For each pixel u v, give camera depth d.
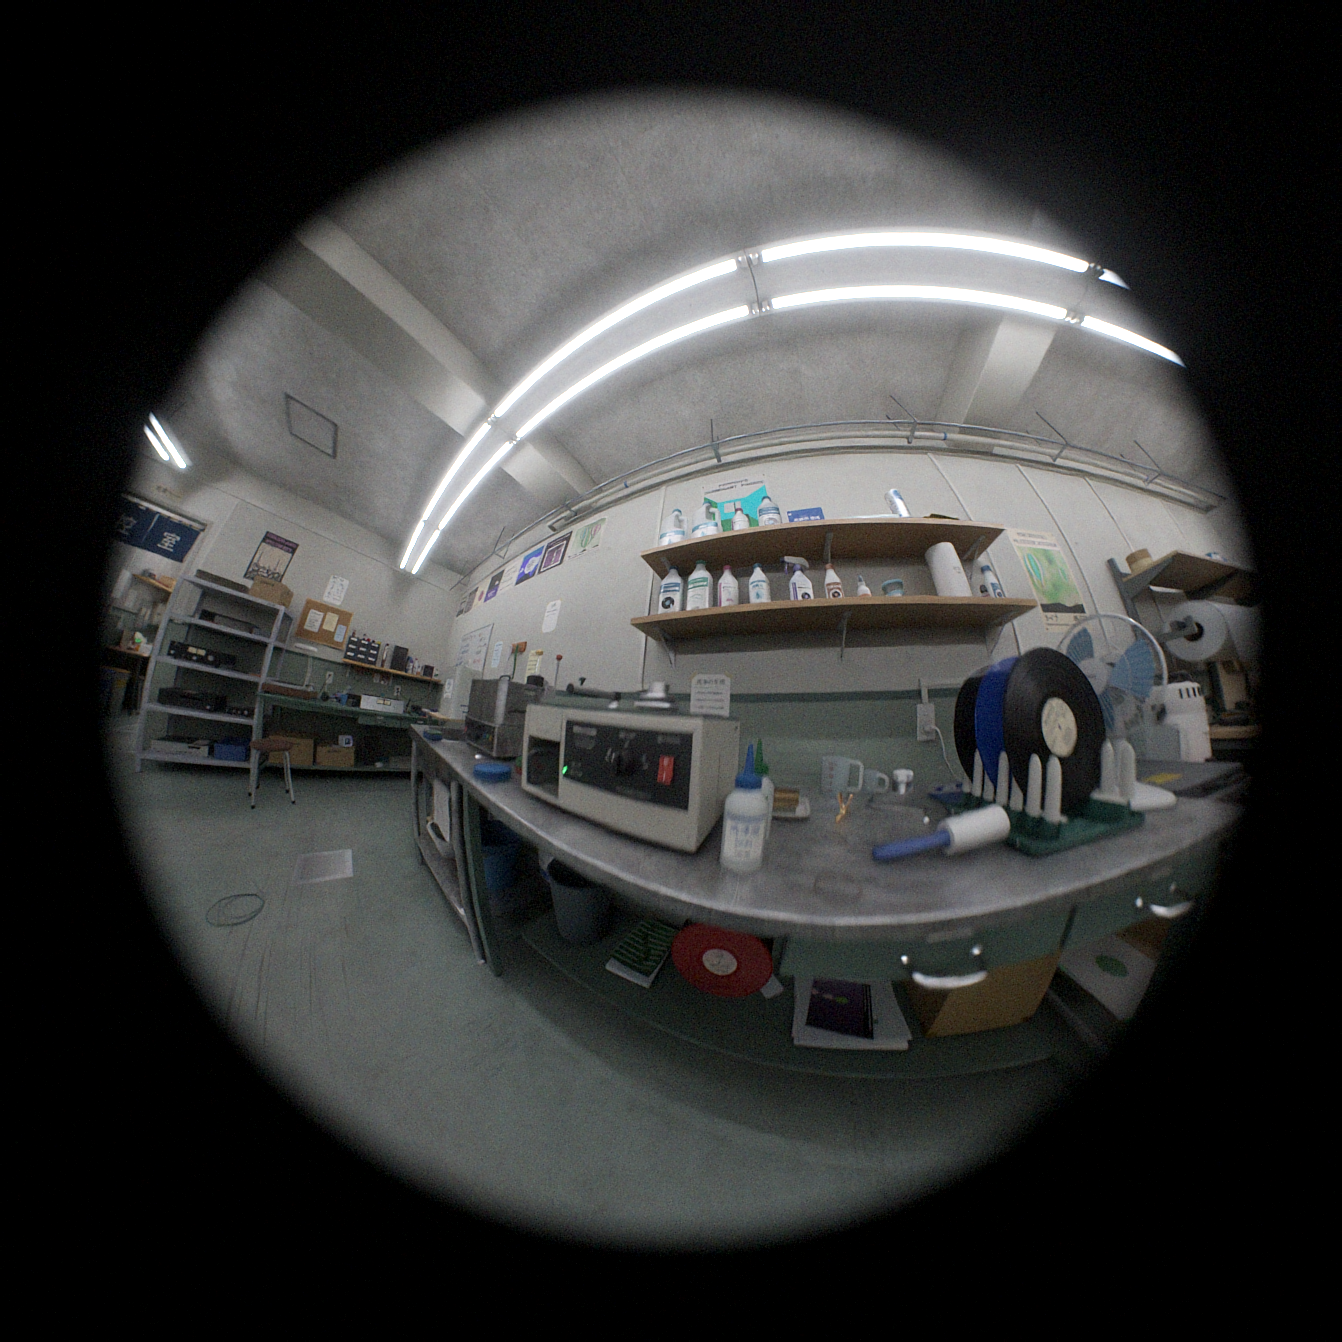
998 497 0.462
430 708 2.055
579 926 0.539
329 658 1.061
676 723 0.348
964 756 0.294
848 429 0.851
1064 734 0.122
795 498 0.903
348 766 1.011
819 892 0.191
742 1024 0.261
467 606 2.245
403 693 1.846
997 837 0.135
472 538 1.871
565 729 0.433
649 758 0.351
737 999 0.344
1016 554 0.427
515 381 0.644
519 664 1.425
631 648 1.065
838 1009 0.232
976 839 0.151
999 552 0.471
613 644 1.113
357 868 0.421
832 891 0.188
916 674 0.599
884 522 0.549
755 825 0.263
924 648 0.598
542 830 0.314
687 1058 0.206
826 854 0.272
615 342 0.437
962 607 0.432
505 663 1.515
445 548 1.924
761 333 0.490
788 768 0.717
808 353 0.530
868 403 0.669
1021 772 0.156
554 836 0.304
